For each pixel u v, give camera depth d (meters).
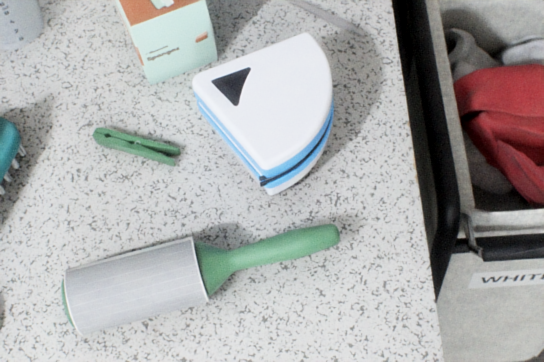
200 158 0.703
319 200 0.674
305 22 0.770
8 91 0.757
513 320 1.071
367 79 0.731
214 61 0.755
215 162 0.700
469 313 1.032
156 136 0.718
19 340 0.633
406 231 0.654
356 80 0.732
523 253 0.721
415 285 0.630
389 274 0.636
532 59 0.968
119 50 0.771
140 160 0.707
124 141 0.705
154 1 0.685
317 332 0.617
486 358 1.238
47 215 0.687
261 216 0.671
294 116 0.630
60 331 0.634
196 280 0.597
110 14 0.794
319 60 0.655
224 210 0.676
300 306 0.629
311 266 0.645
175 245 0.610
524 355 1.227
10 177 0.704
